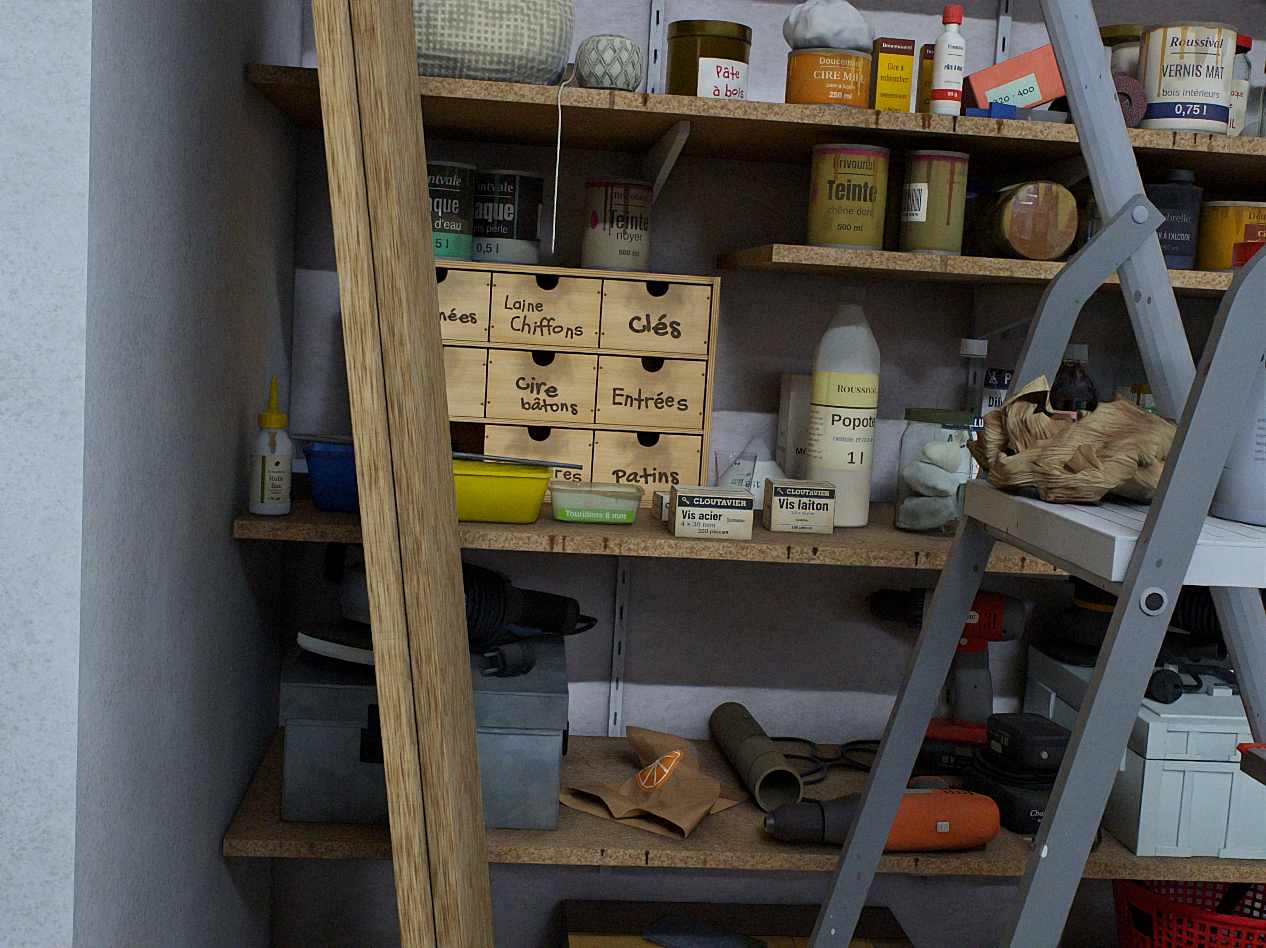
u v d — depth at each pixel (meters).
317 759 1.690
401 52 1.233
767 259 1.659
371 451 0.953
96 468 1.041
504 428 1.860
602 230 1.854
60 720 1.024
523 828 1.714
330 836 1.658
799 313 2.076
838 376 1.789
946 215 1.655
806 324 2.078
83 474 1.008
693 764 1.851
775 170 2.050
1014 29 2.057
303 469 1.912
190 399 1.354
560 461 1.871
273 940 2.111
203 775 1.515
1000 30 2.044
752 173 2.048
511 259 1.906
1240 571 0.989
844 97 1.616
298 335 2.020
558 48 1.630
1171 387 1.316
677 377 1.872
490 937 1.550
